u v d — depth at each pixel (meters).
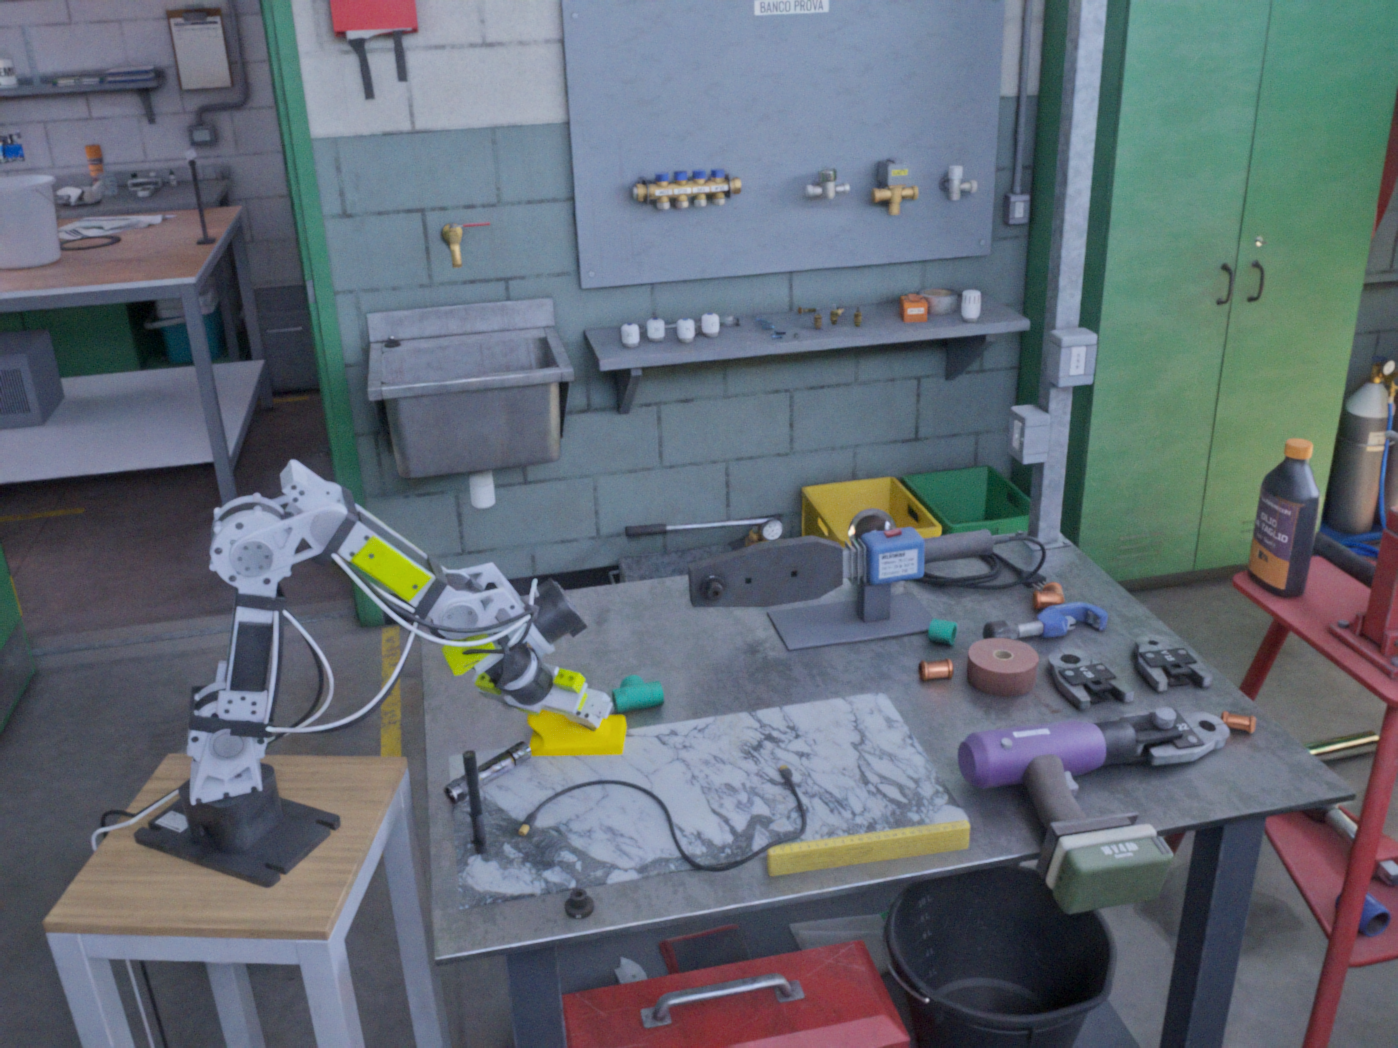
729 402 3.754
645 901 1.405
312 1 3.096
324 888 1.410
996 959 2.127
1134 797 1.545
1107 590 2.031
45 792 3.075
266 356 5.718
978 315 3.581
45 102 5.583
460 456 3.242
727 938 2.243
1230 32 3.150
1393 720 1.746
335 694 3.448
